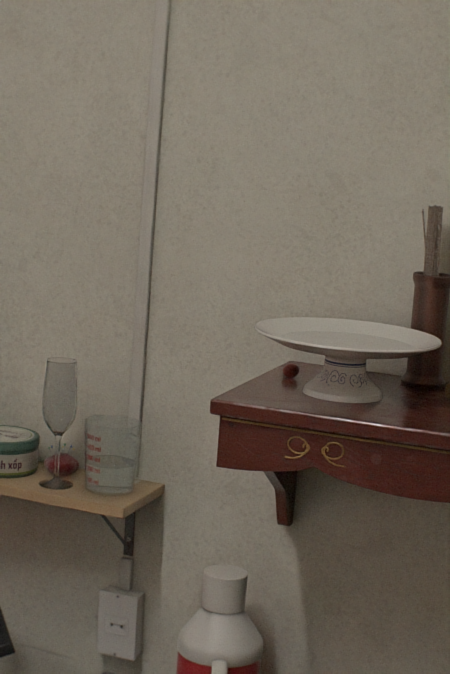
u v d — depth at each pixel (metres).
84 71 2.248
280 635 2.264
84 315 2.309
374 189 2.105
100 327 2.301
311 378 2.047
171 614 2.330
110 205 2.264
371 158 2.100
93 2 2.225
